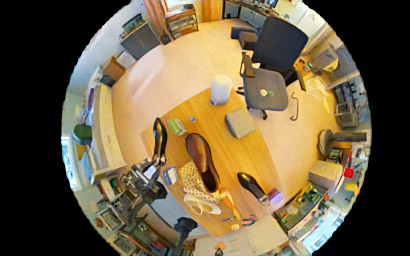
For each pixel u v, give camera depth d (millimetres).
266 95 751
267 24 265
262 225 928
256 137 456
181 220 596
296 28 194
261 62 679
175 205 612
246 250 549
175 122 361
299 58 664
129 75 1255
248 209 439
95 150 628
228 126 458
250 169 450
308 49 923
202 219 435
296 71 543
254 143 455
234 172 449
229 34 1289
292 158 1191
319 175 870
